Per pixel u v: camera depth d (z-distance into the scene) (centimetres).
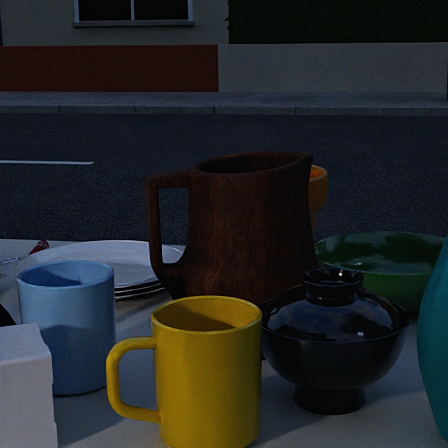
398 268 100.2
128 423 68.3
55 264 77.7
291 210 77.9
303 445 64.5
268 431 66.7
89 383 73.3
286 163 83.4
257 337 62.7
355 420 68.2
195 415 61.9
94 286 71.6
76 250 108.4
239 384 62.0
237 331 60.8
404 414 69.1
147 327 88.9
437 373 61.6
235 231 76.8
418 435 65.7
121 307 95.0
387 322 66.8
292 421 68.2
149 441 65.4
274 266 77.3
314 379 66.1
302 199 79.4
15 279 105.6
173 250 107.0
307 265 79.7
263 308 73.0
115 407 62.8
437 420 64.3
